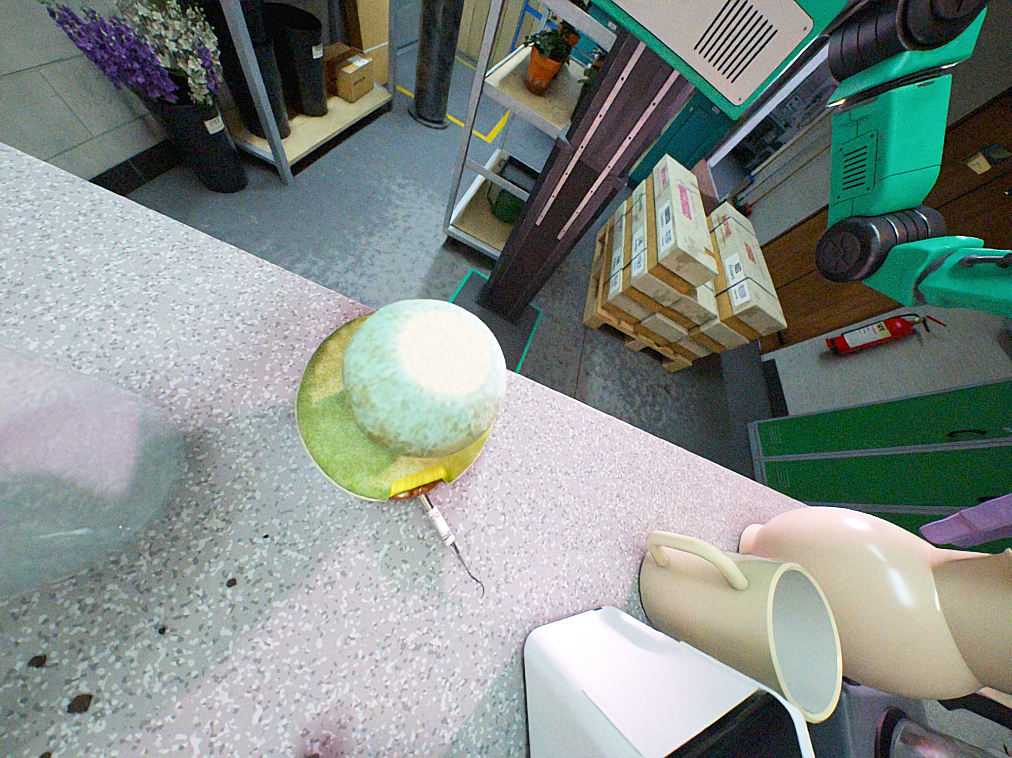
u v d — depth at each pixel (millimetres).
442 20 1367
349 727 126
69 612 105
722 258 1470
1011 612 126
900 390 1505
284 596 137
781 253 2602
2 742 86
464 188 1709
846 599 174
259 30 876
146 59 689
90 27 617
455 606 163
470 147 1913
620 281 1424
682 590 179
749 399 2051
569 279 1751
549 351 1456
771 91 3510
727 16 257
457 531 180
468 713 145
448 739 138
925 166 255
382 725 131
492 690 153
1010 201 1324
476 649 159
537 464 220
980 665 132
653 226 1342
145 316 158
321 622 138
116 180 910
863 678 167
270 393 169
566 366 1461
